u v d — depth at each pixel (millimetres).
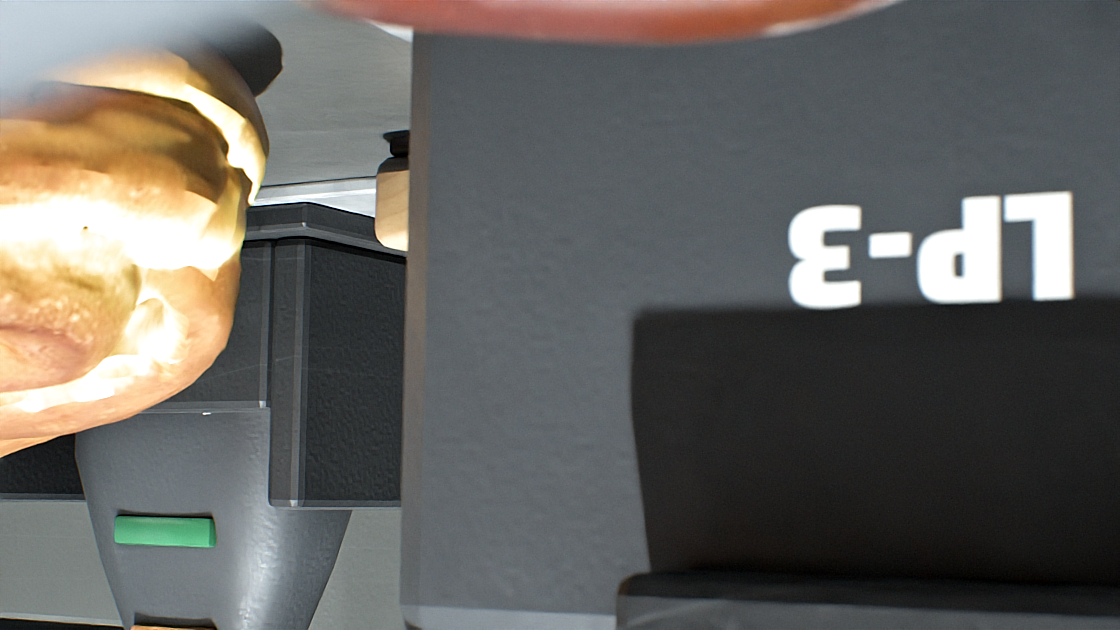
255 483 343
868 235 139
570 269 150
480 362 154
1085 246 131
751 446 142
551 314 151
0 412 216
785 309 141
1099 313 130
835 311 139
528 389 151
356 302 336
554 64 153
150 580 356
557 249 151
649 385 146
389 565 475
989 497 133
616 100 150
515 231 153
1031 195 133
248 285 329
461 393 154
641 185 148
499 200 154
